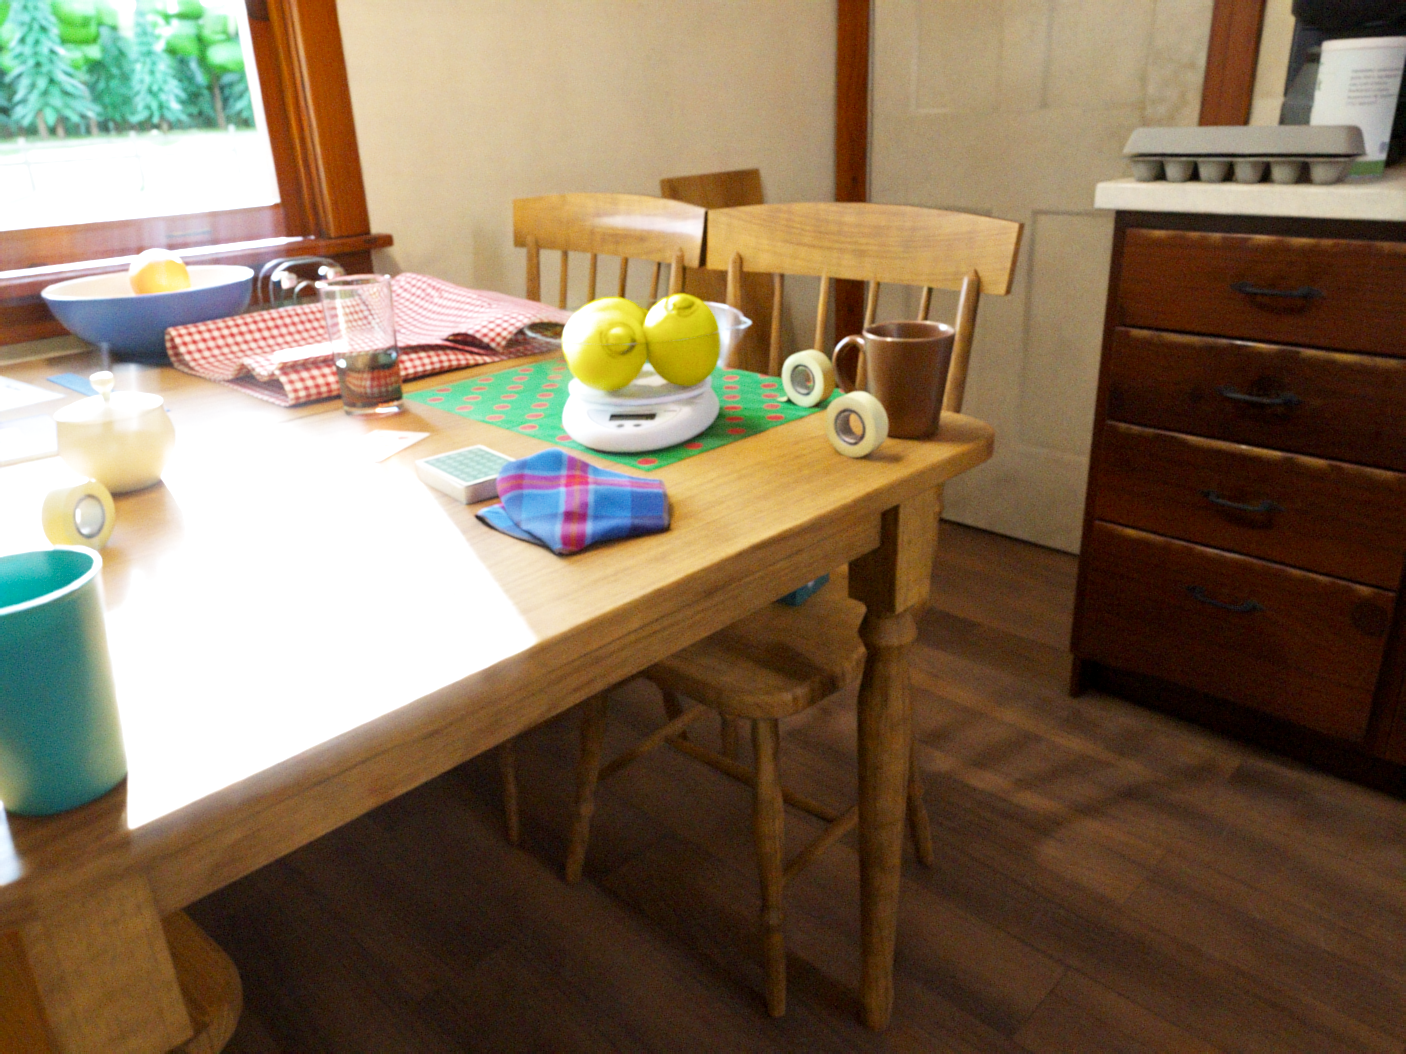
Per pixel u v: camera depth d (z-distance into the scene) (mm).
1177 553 1686
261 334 1414
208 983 797
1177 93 2061
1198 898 1461
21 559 512
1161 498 1678
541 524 782
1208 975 1335
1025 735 1843
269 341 1417
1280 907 1439
